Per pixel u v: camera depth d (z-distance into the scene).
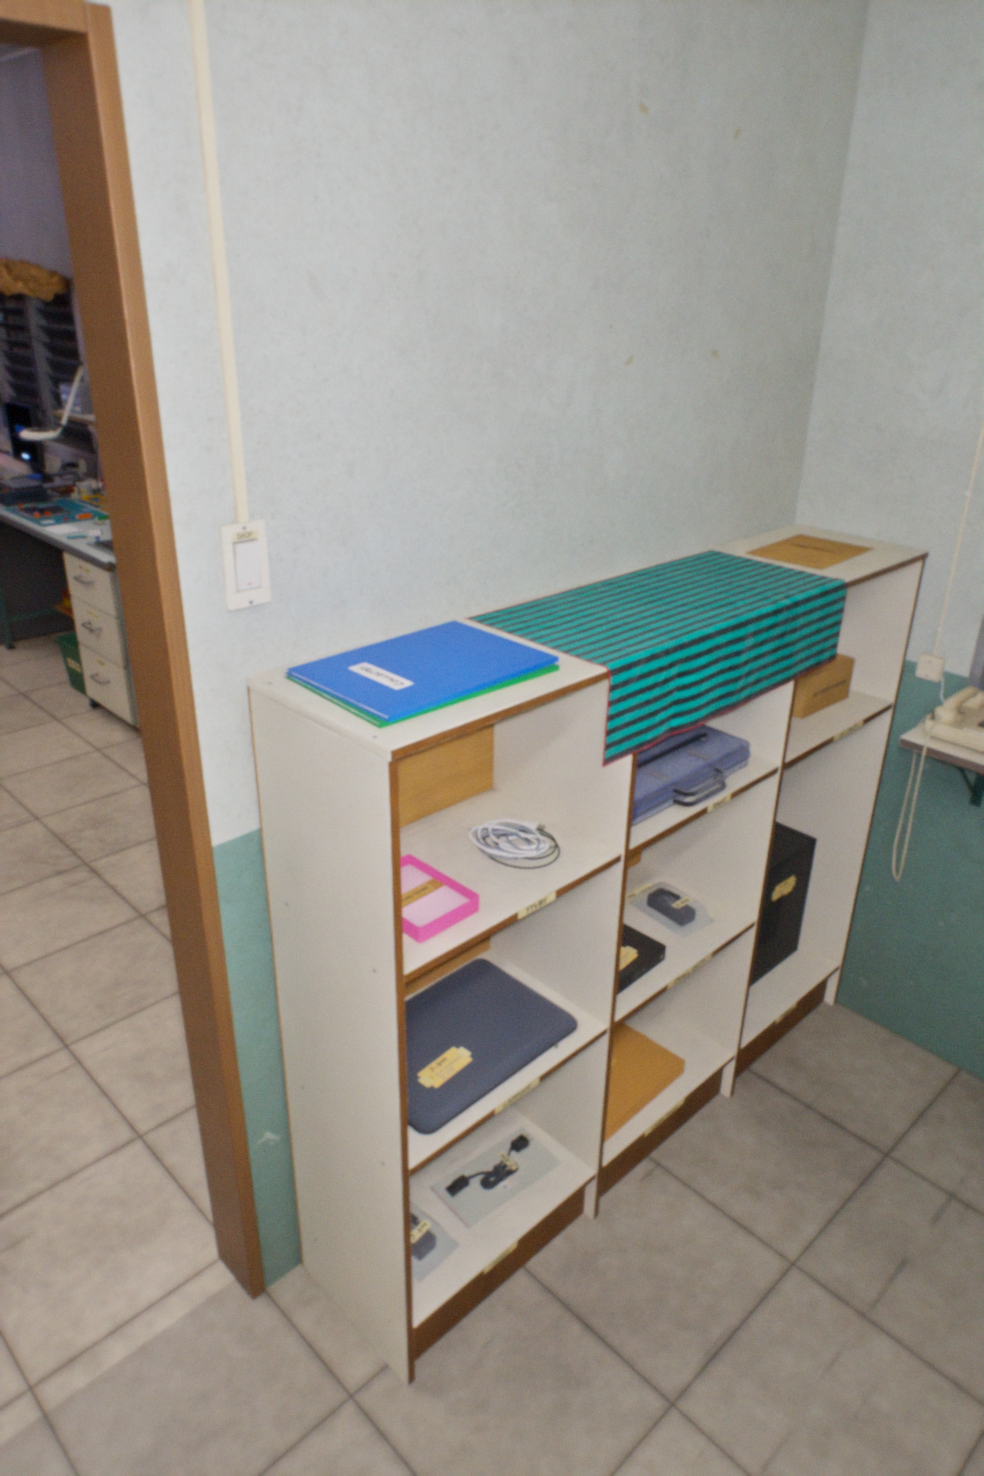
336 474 1.463
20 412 5.011
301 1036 1.678
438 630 1.605
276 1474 1.646
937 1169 2.238
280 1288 1.946
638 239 1.746
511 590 1.803
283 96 1.234
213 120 1.176
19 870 3.257
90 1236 2.041
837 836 2.568
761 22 1.790
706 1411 1.751
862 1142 2.303
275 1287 1.947
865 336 2.181
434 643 1.549
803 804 2.615
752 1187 2.183
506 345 1.612
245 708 1.482
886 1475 1.664
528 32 1.453
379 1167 1.605
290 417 1.381
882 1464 1.679
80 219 1.192
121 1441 1.687
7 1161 2.206
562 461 1.790
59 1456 1.664
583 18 1.514
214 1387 1.772
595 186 1.638
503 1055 1.756
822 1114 2.378
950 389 2.087
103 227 1.158
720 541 2.228
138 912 3.060
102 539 4.132
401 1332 1.730
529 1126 2.146
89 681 4.332
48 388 5.452
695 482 2.092
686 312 1.899
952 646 2.238
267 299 1.303
